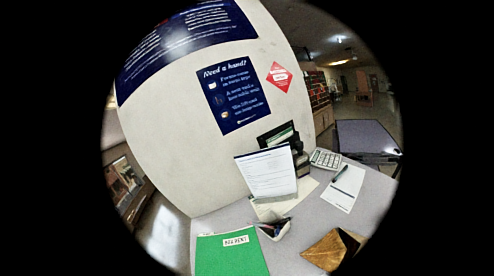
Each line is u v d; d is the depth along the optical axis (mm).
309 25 837
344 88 6927
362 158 334
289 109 401
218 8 132
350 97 4840
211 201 388
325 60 3534
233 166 380
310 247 140
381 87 2744
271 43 283
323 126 2509
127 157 1959
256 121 363
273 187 358
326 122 2534
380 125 361
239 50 260
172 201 315
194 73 237
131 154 2232
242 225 300
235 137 352
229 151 358
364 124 514
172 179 298
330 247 87
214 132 320
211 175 356
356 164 289
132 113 170
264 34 258
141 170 2618
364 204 140
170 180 295
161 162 267
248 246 209
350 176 268
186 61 210
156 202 2147
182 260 512
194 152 311
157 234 905
